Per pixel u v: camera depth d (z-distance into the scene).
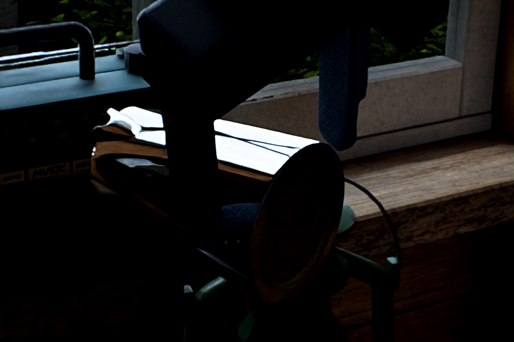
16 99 0.944
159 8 0.596
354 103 0.728
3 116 0.926
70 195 0.975
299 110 1.207
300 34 0.622
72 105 0.953
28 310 0.979
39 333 0.991
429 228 1.182
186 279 1.051
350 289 1.363
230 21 0.590
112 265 1.019
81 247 0.996
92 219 0.993
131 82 0.989
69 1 4.883
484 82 1.325
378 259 1.371
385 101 1.261
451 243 1.423
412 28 0.541
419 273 1.411
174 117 0.627
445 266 1.430
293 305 0.916
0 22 2.430
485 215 1.217
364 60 0.705
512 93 1.315
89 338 1.203
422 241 1.183
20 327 0.980
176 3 0.598
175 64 0.588
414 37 0.545
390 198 1.174
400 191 1.191
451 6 1.305
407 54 4.246
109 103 0.968
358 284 1.367
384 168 1.244
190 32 0.587
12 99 0.943
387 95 1.260
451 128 1.318
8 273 0.969
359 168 1.243
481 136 1.337
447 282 1.440
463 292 1.460
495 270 1.421
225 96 0.608
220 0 0.591
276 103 1.190
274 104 1.189
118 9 4.734
